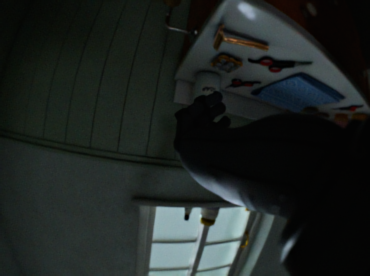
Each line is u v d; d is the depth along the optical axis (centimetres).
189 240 70.3
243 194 5.3
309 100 36.3
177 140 9.0
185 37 47.1
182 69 38.7
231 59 27.3
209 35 22.1
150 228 65.0
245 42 20.3
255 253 67.7
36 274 37.2
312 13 16.9
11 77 35.1
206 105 13.1
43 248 39.8
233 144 5.4
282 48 20.1
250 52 24.4
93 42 42.7
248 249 73.2
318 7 20.6
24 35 35.1
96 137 44.6
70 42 40.7
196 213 71.6
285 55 21.7
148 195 50.1
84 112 43.4
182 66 36.9
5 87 34.6
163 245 68.3
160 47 48.1
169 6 29.2
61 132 41.7
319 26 20.2
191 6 45.8
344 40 23.6
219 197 56.3
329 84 24.9
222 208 69.1
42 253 39.4
